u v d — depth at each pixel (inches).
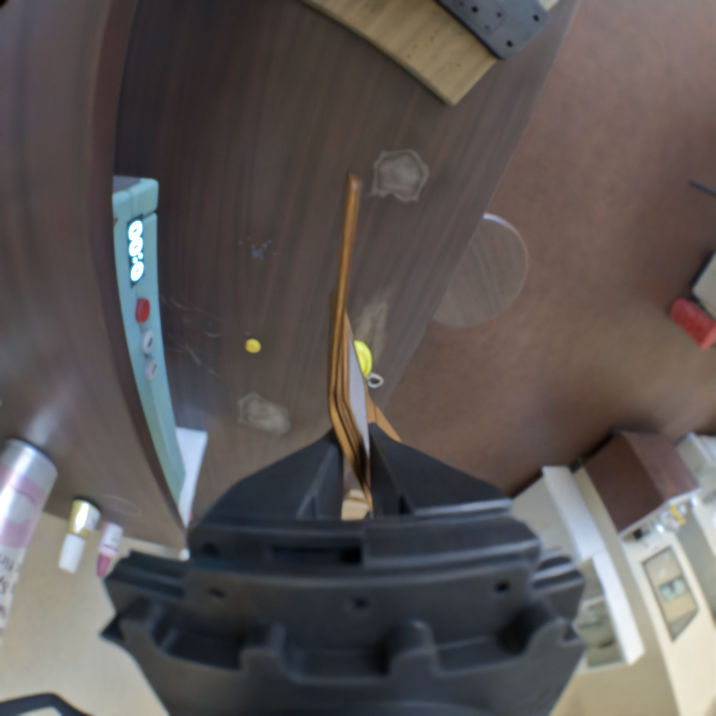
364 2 5.53
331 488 3.28
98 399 5.59
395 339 14.89
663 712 28.82
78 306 4.11
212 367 14.85
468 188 10.39
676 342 62.57
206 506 25.69
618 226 40.72
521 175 35.68
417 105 8.31
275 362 15.07
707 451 106.90
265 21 5.93
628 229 41.03
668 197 36.36
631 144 31.10
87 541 15.54
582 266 45.86
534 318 52.68
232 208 10.05
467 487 2.39
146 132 7.57
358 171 9.76
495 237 24.16
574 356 60.75
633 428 91.61
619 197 37.23
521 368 61.18
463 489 2.36
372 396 17.39
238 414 17.35
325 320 13.78
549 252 43.90
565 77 25.90
